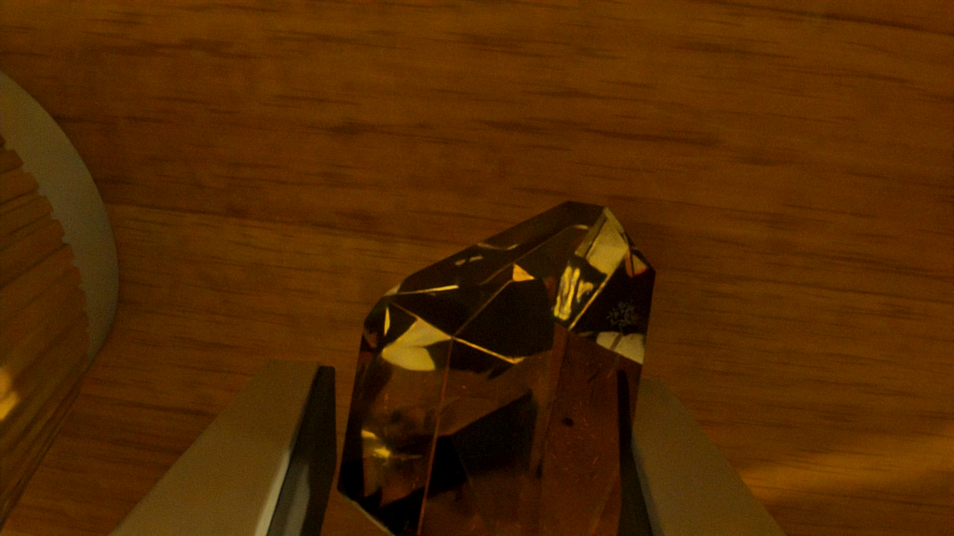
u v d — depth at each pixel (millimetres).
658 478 86
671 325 130
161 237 133
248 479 81
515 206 124
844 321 127
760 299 127
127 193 130
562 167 121
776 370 132
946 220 118
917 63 109
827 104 113
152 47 119
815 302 126
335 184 126
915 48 108
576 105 117
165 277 136
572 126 118
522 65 115
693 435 94
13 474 102
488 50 115
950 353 128
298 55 117
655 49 112
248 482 80
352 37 116
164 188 129
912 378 130
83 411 151
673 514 80
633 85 115
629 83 115
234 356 141
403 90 118
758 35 110
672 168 119
